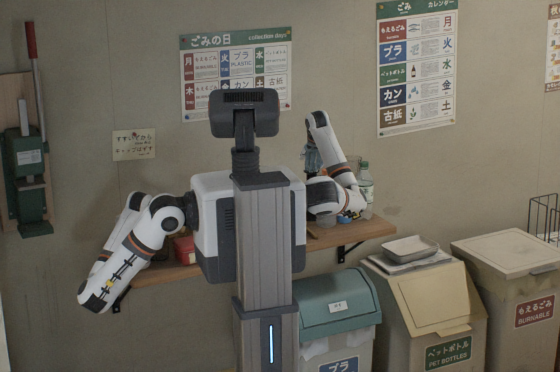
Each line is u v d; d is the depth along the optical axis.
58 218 3.054
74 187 3.047
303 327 3.521
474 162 3.752
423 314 3.385
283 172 2.550
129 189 3.134
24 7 2.815
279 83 3.264
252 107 2.430
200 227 2.479
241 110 2.447
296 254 2.531
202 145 3.205
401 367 3.425
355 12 3.317
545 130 3.869
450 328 3.387
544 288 3.495
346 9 3.298
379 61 3.418
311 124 3.032
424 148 3.623
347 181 2.939
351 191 2.824
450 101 3.611
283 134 3.332
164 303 3.317
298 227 2.508
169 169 3.177
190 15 3.052
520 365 3.572
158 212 2.459
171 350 3.386
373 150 3.521
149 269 2.930
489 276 3.475
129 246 2.505
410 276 3.456
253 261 2.379
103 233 3.138
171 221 2.466
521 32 3.668
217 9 3.087
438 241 3.789
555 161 3.943
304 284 3.293
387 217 3.641
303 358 3.249
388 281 3.418
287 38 3.228
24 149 2.772
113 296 2.568
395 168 3.590
